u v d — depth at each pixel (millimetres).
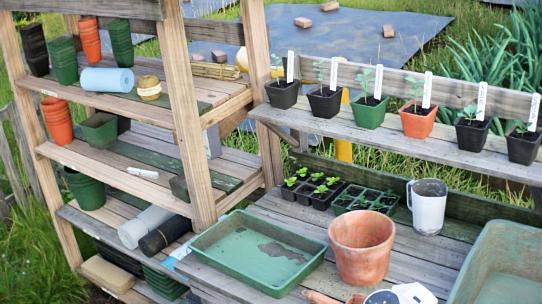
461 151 1567
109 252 2948
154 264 2363
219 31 2188
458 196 1799
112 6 1749
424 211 1739
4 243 3206
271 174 2240
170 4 1669
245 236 1894
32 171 3540
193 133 1858
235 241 1875
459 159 1531
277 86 1924
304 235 1779
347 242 1713
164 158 2400
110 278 2806
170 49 1707
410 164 3666
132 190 2196
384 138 1683
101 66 2487
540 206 1584
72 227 3187
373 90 1892
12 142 4748
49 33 7998
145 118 1931
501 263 1564
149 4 1637
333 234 1654
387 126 1748
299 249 1802
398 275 1643
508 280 1541
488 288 1528
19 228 3501
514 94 1585
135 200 2830
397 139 1669
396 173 3738
